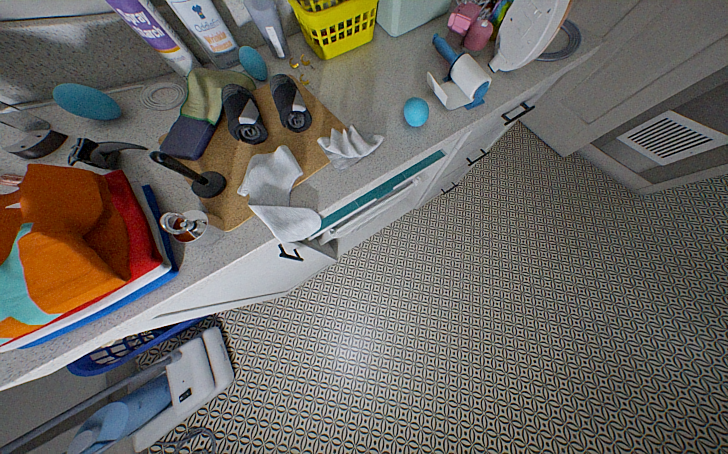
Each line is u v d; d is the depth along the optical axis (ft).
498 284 3.991
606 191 4.742
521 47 1.535
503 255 4.193
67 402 2.892
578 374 3.529
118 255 0.954
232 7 1.560
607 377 3.534
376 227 3.965
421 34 1.907
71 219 0.894
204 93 1.406
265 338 3.619
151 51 1.534
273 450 3.144
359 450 3.144
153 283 1.072
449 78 1.696
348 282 3.962
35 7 1.317
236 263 1.192
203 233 1.089
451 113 1.582
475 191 4.711
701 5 3.124
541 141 5.234
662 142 4.133
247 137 1.360
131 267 0.978
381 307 3.813
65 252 0.818
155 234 1.110
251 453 3.137
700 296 4.012
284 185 1.308
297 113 1.356
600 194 4.714
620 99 3.902
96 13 1.389
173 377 2.902
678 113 3.866
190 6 1.316
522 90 1.670
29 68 1.408
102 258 0.930
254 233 1.222
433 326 3.715
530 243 4.292
